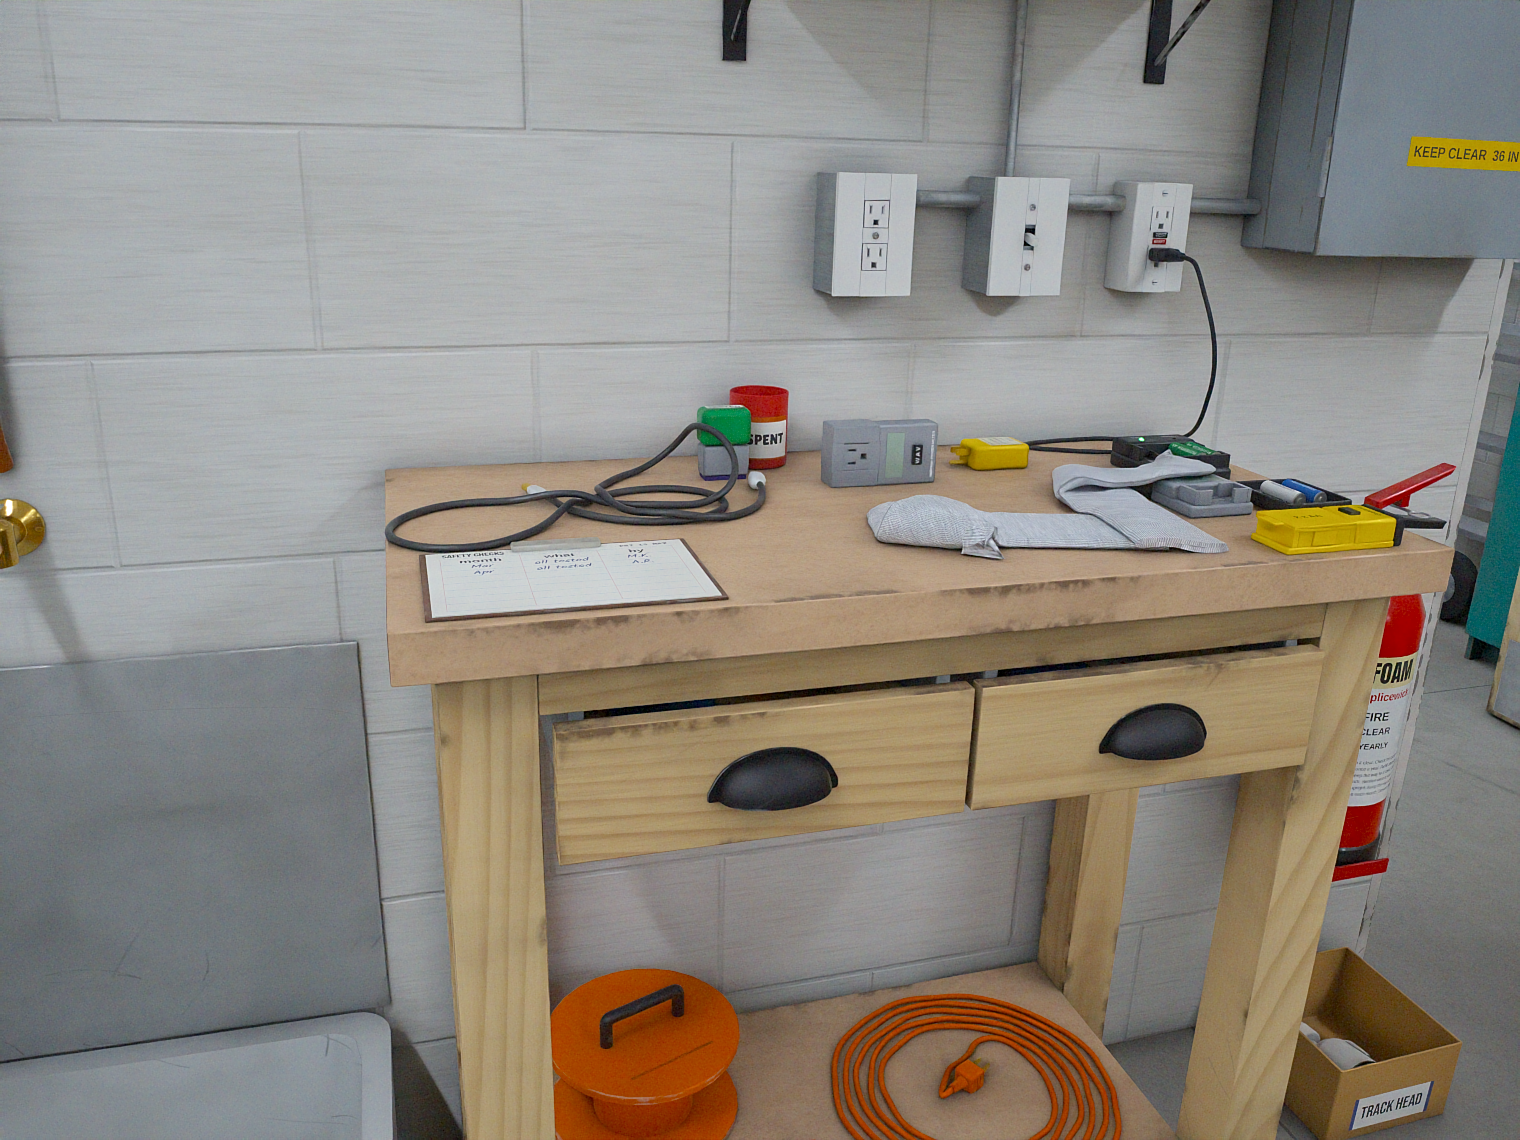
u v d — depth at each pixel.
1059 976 1.547
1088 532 1.019
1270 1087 1.232
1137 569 0.955
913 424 1.170
